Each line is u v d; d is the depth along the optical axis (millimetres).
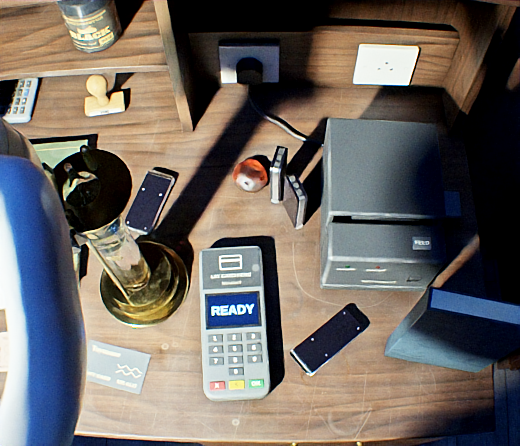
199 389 746
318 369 755
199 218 839
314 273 806
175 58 734
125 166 552
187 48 811
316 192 853
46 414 237
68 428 254
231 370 724
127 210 846
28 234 248
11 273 237
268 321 781
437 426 721
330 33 808
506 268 1474
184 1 767
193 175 866
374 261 689
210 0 816
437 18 835
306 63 872
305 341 754
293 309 787
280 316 783
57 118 911
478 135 1159
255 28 810
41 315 240
